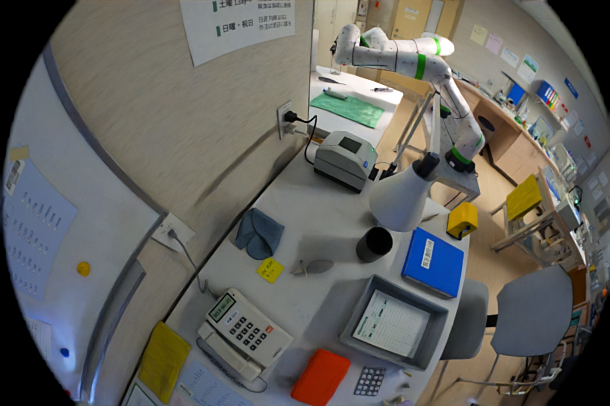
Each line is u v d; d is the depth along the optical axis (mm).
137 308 278
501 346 367
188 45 175
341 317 430
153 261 309
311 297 456
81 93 69
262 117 449
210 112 299
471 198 794
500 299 554
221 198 463
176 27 136
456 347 532
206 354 343
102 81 91
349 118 769
